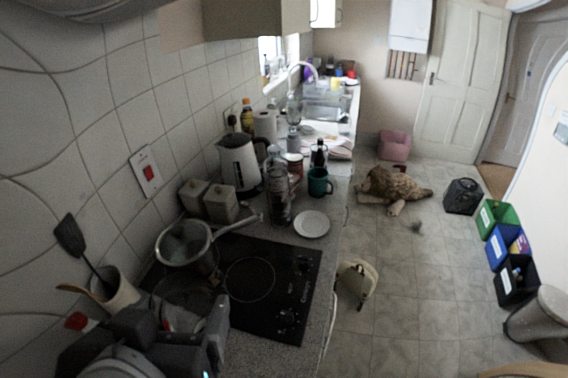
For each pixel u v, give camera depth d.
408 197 2.126
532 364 0.642
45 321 0.300
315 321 0.539
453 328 1.243
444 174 2.596
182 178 0.808
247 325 0.522
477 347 1.081
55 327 0.312
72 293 0.341
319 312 0.558
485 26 1.724
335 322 1.355
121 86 0.479
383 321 1.344
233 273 0.638
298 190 0.904
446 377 0.975
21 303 0.276
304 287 0.608
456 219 2.020
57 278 0.311
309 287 0.607
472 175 2.584
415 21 1.897
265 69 1.489
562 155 1.064
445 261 1.670
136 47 0.485
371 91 2.712
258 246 0.715
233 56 0.997
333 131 1.368
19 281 0.270
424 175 2.578
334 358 1.178
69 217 0.357
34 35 0.256
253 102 1.297
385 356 1.166
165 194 0.729
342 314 1.395
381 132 2.942
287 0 0.702
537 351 0.948
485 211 1.803
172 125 0.714
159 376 0.100
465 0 1.622
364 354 1.188
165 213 0.738
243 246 0.714
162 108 0.654
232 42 0.961
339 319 1.370
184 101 0.749
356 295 1.497
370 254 1.759
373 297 1.480
